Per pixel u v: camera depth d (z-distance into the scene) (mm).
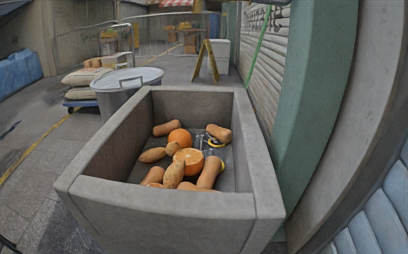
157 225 299
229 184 566
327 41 314
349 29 285
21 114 1828
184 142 688
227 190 545
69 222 701
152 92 768
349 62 327
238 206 281
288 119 460
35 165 1016
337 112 401
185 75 2886
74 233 655
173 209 276
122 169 537
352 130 364
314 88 378
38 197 785
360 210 336
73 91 1588
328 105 395
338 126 429
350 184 364
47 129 1468
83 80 1509
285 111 484
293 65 417
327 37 309
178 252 367
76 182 307
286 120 475
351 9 257
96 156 396
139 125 667
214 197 298
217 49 2721
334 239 416
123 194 295
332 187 430
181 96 769
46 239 580
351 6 253
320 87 374
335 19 282
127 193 298
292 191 569
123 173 543
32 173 942
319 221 462
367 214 307
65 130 1453
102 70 1625
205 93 753
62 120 1622
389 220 223
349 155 370
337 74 349
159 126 771
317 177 525
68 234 642
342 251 355
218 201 290
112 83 963
